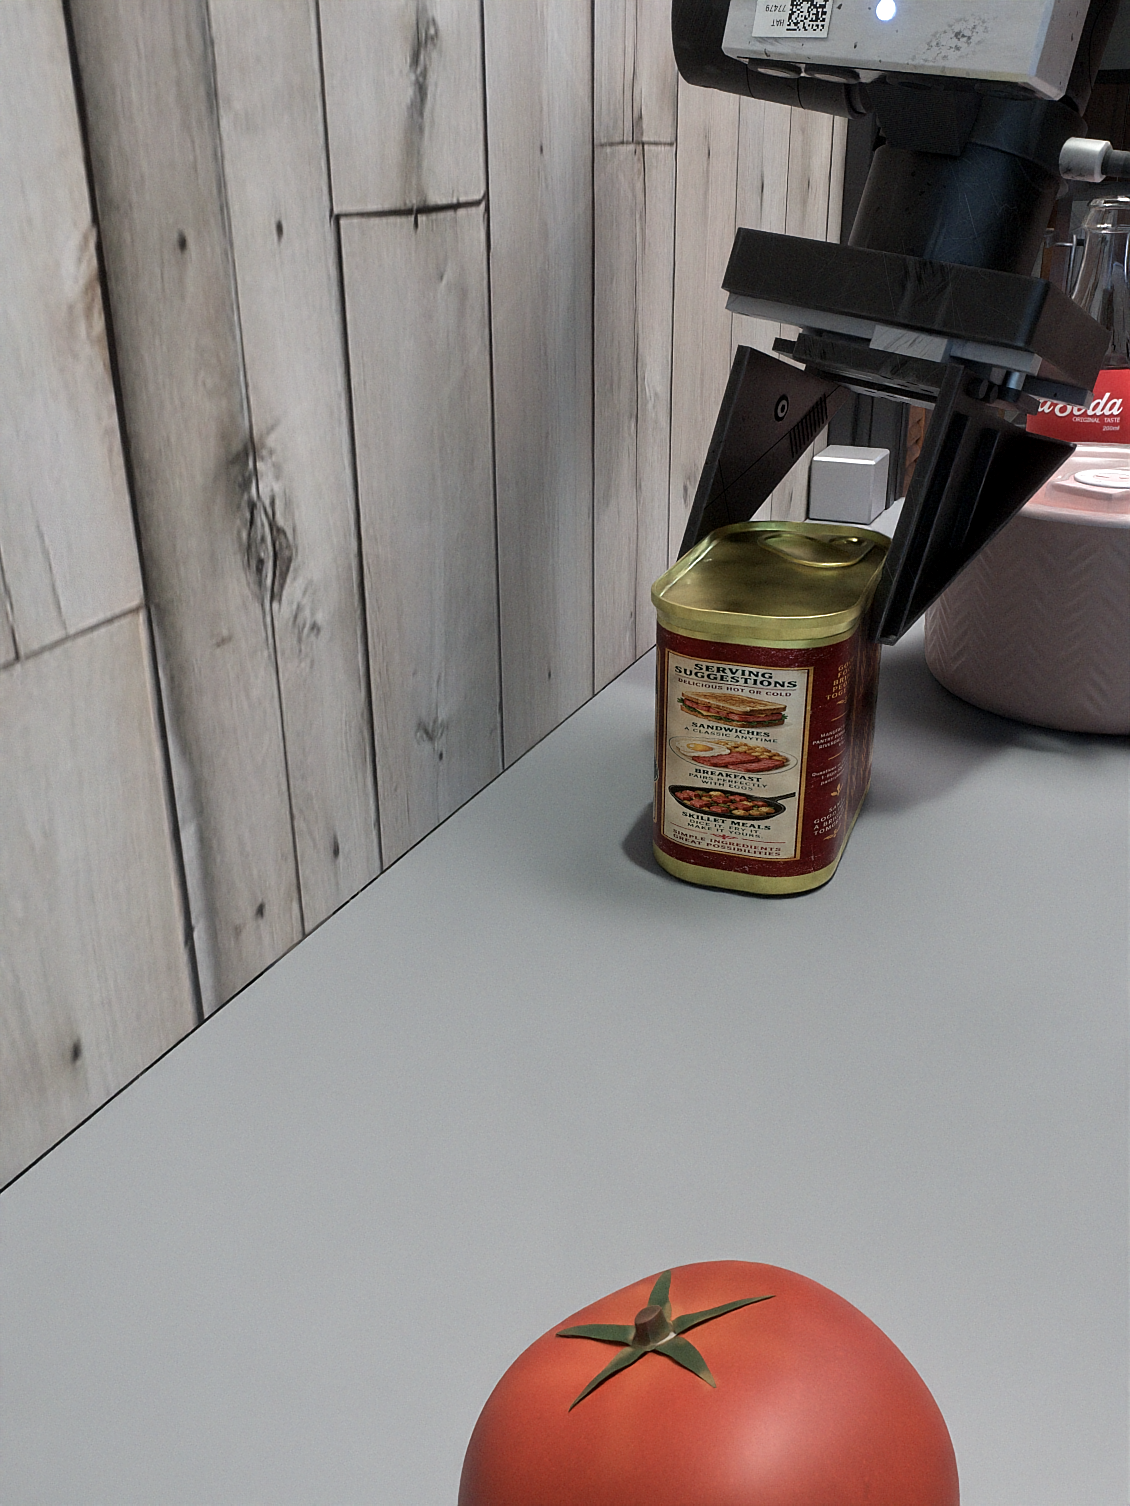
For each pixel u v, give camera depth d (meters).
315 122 0.325
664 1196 0.281
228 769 0.333
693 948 0.369
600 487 0.516
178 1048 0.329
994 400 0.407
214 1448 0.227
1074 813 0.443
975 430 0.412
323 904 0.382
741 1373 0.167
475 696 0.448
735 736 0.376
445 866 0.412
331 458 0.352
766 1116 0.304
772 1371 0.167
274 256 0.319
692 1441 0.160
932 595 0.416
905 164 0.407
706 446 0.620
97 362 0.273
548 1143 0.296
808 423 0.467
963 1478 0.221
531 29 0.413
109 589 0.286
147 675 0.301
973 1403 0.234
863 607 0.374
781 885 0.391
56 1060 0.294
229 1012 0.343
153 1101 0.310
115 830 0.299
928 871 0.408
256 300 0.315
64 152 0.257
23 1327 0.251
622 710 0.527
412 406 0.385
